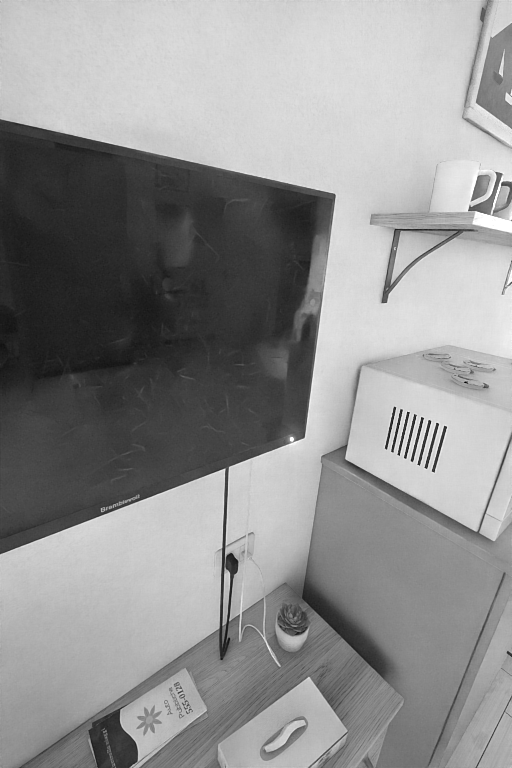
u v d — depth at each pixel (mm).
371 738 748
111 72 442
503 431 664
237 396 572
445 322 1238
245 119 568
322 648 912
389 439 848
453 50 830
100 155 358
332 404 961
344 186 746
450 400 727
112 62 440
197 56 497
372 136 752
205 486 759
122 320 421
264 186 486
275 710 742
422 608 848
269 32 550
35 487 417
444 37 798
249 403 593
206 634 922
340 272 820
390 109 761
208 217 449
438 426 754
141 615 757
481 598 738
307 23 584
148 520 691
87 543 623
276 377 615
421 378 806
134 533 680
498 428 669
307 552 1123
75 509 457
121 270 404
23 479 406
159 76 476
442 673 837
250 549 914
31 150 324
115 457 470
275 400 631
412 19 723
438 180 743
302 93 618
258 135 590
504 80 989
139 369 453
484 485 705
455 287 1204
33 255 348
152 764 689
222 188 449
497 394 739
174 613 820
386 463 866
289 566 1080
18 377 372
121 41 439
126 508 651
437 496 783
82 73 425
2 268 337
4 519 406
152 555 725
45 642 631
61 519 450
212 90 523
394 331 1046
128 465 486
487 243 1255
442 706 852
